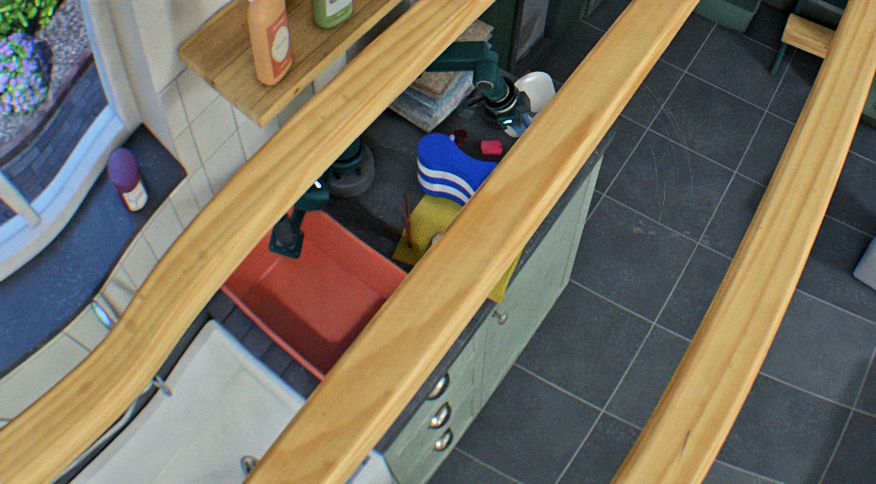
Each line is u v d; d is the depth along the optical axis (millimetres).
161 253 1302
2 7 2252
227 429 1284
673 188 3066
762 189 3149
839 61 367
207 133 1402
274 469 168
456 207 1739
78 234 1047
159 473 1097
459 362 1627
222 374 1381
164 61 1204
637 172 3091
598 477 2092
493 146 1889
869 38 385
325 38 1341
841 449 2285
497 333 1877
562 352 2436
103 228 1107
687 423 221
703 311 2667
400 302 240
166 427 1091
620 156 3134
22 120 2200
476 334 1637
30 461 159
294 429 188
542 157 301
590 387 2355
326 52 1317
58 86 2459
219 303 1358
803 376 2517
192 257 246
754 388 2454
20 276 925
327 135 313
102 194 1172
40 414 166
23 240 942
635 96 3396
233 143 1511
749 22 3808
